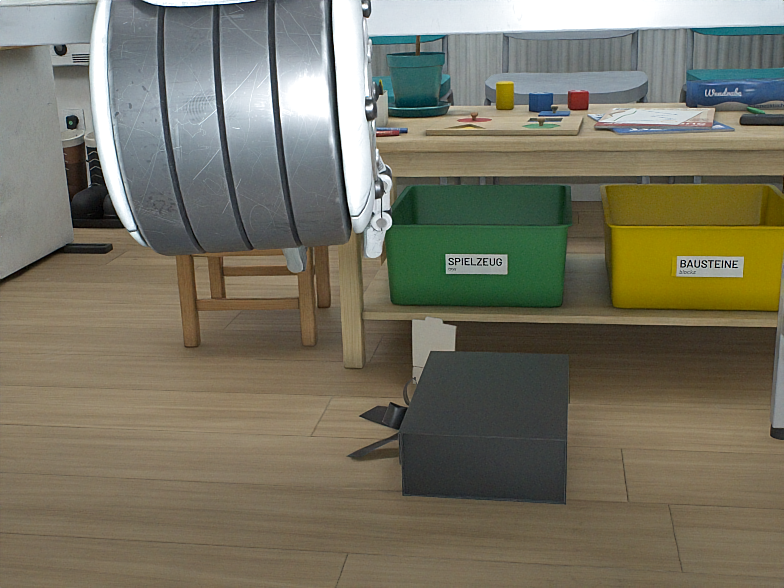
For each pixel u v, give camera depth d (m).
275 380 1.984
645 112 2.042
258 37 0.296
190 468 1.628
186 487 1.566
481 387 1.641
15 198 2.757
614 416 1.767
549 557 1.341
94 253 3.015
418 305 2.035
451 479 1.501
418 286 2.015
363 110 0.308
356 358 2.022
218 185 0.306
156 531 1.440
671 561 1.322
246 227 0.320
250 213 0.314
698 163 1.816
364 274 2.698
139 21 0.299
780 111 2.070
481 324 2.269
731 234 1.882
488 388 1.636
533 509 1.465
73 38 0.830
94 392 1.955
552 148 1.818
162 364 2.091
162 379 2.009
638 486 1.521
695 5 0.742
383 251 2.429
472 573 1.311
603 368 1.988
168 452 1.688
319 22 0.297
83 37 0.828
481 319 1.972
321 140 0.299
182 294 2.147
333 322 2.318
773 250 1.880
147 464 1.647
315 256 2.385
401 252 1.997
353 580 1.304
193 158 0.301
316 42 0.295
